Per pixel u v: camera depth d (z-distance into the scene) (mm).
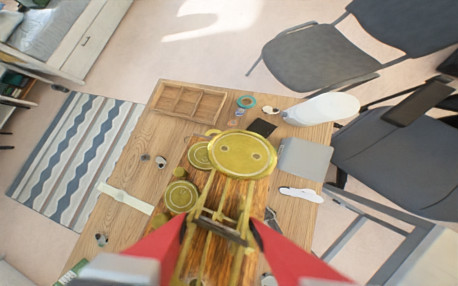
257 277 355
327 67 740
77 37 1457
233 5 1605
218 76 1369
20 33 1244
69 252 1146
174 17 1728
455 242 300
